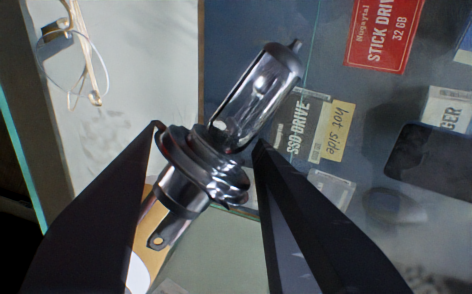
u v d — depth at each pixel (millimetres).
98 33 437
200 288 753
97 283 87
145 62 541
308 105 647
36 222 2210
